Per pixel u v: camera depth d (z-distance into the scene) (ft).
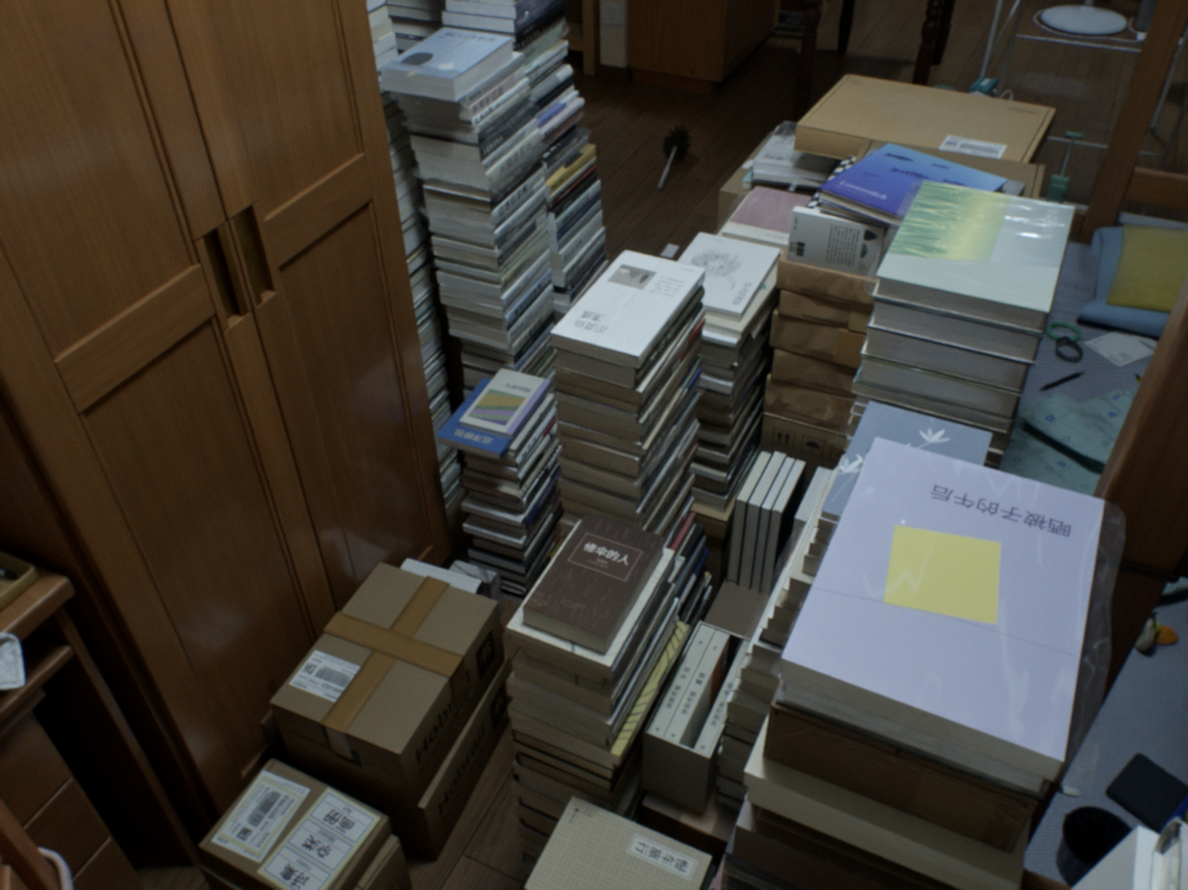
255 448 5.058
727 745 4.557
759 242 5.652
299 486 5.465
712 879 4.362
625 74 14.735
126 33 3.740
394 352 5.997
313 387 5.379
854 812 2.242
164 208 4.139
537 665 4.290
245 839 5.271
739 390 5.501
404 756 5.204
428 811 5.592
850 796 2.271
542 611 4.094
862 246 4.945
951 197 4.194
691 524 5.619
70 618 4.522
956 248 3.879
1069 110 13.862
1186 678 5.421
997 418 3.880
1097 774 5.000
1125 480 2.611
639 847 4.355
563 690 4.302
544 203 6.698
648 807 4.911
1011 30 16.289
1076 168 12.530
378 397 5.981
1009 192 4.973
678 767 4.724
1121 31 16.145
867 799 2.265
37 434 3.850
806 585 3.744
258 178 4.581
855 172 5.027
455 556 7.750
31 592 4.257
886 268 3.779
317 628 6.021
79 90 3.643
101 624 4.579
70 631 4.541
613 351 4.138
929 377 3.919
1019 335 3.647
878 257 4.943
